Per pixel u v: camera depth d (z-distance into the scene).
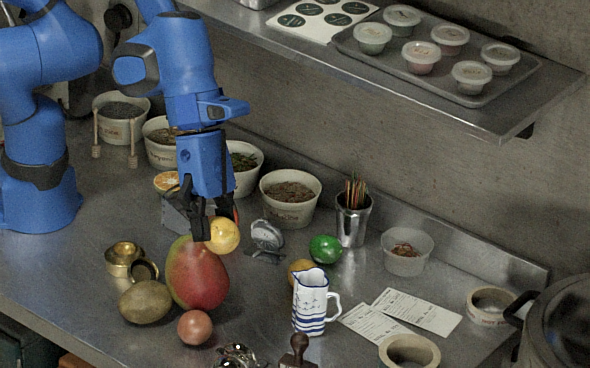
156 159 3.064
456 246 2.843
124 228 2.905
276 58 2.948
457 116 2.389
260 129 3.054
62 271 2.782
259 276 2.805
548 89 2.478
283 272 2.820
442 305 2.766
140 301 2.633
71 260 2.811
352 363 2.617
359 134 2.897
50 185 2.838
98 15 3.210
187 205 2.442
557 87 2.485
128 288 2.752
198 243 2.641
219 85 3.074
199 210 2.457
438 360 2.561
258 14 2.635
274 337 2.662
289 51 2.543
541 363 2.292
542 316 2.366
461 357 2.647
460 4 2.632
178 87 2.447
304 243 2.900
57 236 2.870
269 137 3.047
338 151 2.948
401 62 2.521
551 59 2.564
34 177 2.818
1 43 2.680
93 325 2.659
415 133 2.811
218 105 2.430
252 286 2.779
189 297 2.630
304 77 2.924
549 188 2.675
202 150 2.453
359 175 2.851
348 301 2.759
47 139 2.789
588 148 2.591
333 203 2.993
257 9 2.642
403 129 2.825
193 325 2.594
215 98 2.463
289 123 2.998
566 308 2.345
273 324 2.692
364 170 2.926
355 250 2.891
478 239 2.804
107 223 2.915
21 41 2.692
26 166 2.807
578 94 2.559
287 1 2.683
